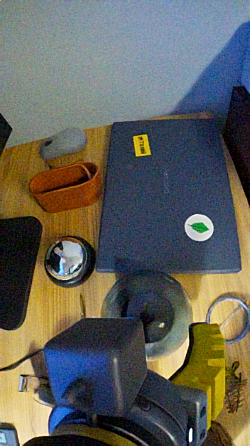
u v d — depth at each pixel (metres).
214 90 0.494
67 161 0.512
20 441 0.279
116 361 0.053
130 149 0.467
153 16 0.348
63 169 0.415
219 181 0.402
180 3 0.323
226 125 0.554
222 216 0.373
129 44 0.398
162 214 0.394
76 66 0.434
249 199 0.495
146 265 0.361
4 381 0.331
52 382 0.058
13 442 0.271
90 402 0.054
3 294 0.389
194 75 0.461
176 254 0.360
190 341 0.124
